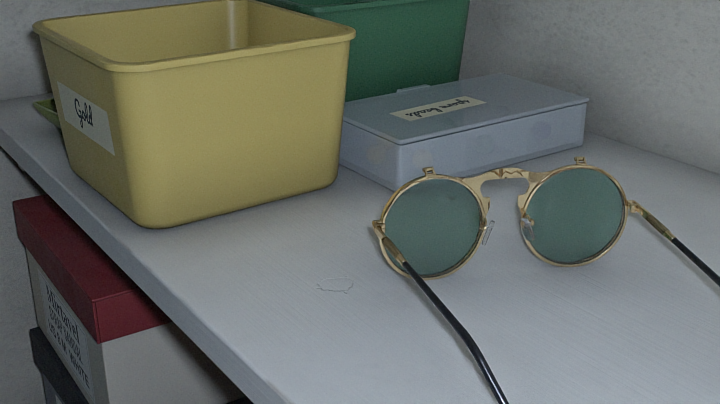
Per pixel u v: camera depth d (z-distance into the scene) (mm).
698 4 574
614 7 630
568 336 396
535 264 463
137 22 599
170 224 502
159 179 486
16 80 763
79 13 776
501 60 738
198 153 494
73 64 511
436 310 418
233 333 399
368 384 361
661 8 598
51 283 709
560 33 678
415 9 652
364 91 656
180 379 656
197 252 477
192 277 450
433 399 352
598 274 452
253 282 445
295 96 518
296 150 534
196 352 656
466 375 367
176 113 477
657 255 472
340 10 614
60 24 570
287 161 533
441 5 664
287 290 437
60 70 537
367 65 648
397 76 667
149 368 638
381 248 434
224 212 521
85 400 693
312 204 540
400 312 416
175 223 503
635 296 430
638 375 367
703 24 574
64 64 526
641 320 409
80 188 566
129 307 609
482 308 420
